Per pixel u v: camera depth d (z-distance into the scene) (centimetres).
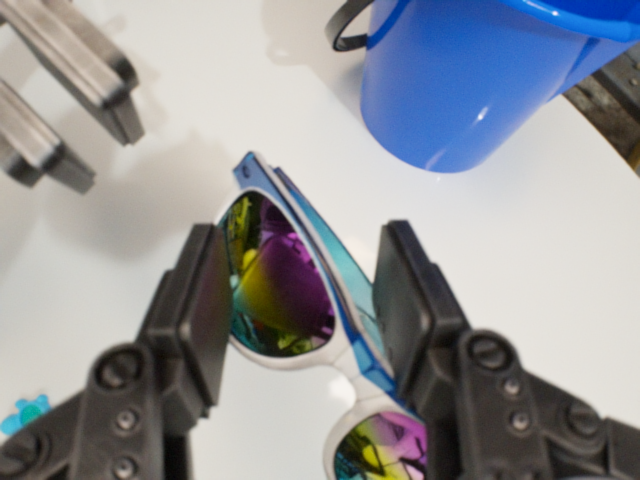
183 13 50.6
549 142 46.9
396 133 39.3
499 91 27.0
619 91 175.9
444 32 23.9
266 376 34.5
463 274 39.4
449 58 25.8
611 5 24.4
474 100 28.9
